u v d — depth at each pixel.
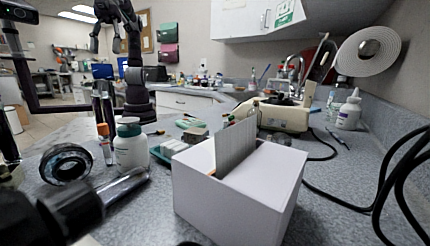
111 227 0.187
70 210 0.084
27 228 0.065
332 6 0.734
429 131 0.141
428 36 0.375
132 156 0.269
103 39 7.214
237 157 0.197
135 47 0.602
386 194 0.163
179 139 0.427
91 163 0.259
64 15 5.676
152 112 0.664
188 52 2.135
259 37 1.442
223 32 1.513
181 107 1.617
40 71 5.408
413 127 0.306
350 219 0.206
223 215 0.155
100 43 7.151
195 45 2.051
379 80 0.626
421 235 0.153
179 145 0.326
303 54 1.245
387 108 0.436
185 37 2.103
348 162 0.339
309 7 0.753
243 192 0.135
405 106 0.400
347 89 0.883
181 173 0.180
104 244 0.169
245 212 0.137
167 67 2.407
